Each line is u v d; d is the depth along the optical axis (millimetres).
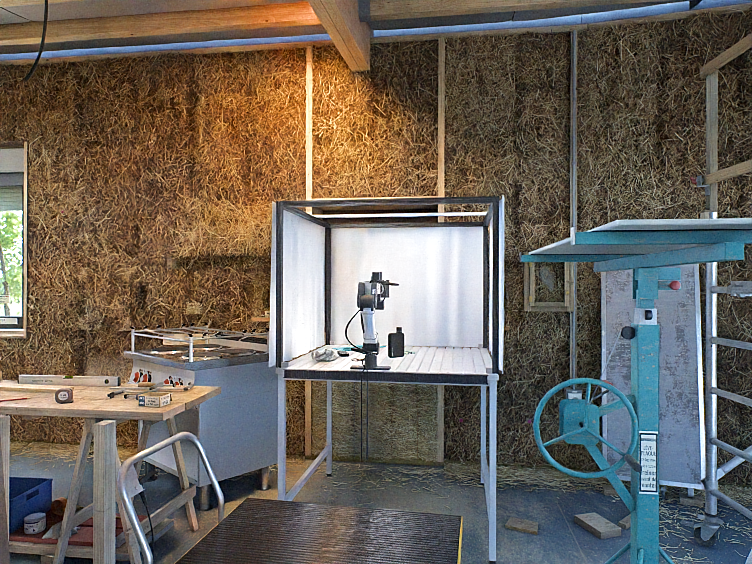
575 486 3591
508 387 3937
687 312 3456
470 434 3909
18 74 4466
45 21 2876
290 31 4063
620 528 2898
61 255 4436
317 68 4091
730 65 3586
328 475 3773
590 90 3822
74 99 4401
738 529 2975
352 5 3324
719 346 3575
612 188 3754
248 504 1734
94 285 4334
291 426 4154
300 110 4118
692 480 3306
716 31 3572
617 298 3606
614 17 4078
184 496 2879
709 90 2762
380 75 4038
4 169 4626
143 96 4291
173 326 4247
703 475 3290
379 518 1633
